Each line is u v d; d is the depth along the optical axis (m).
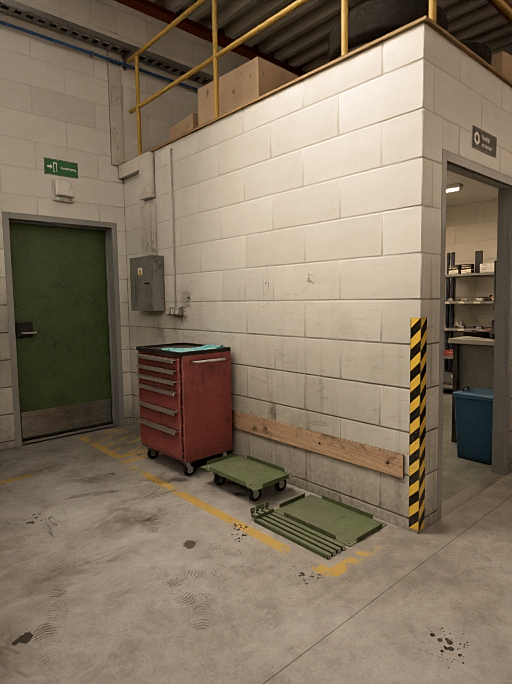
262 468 3.362
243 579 2.257
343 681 1.648
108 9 4.768
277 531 2.683
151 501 3.152
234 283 3.719
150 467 3.794
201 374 3.559
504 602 2.057
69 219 4.611
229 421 3.765
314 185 3.051
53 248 4.677
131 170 4.698
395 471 2.724
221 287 3.846
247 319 3.636
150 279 4.406
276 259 3.354
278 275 3.350
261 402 3.575
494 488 3.270
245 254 3.599
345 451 2.986
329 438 3.077
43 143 4.420
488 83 2.980
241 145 3.549
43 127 4.411
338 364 3.003
